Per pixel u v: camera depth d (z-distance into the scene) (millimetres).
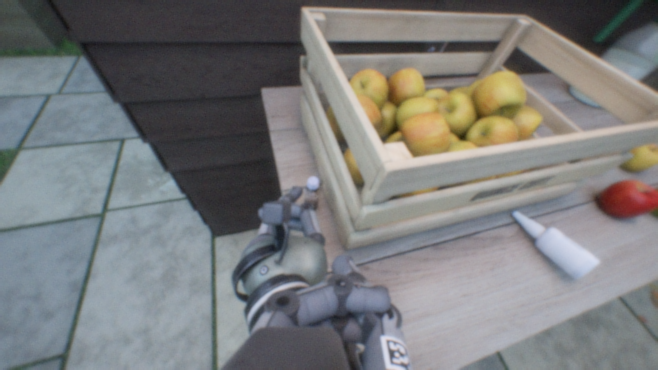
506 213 427
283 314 110
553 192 403
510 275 359
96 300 933
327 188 379
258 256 208
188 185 791
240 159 759
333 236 360
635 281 380
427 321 307
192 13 427
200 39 461
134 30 422
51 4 371
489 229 413
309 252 221
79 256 1015
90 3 381
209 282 1020
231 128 652
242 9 444
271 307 114
